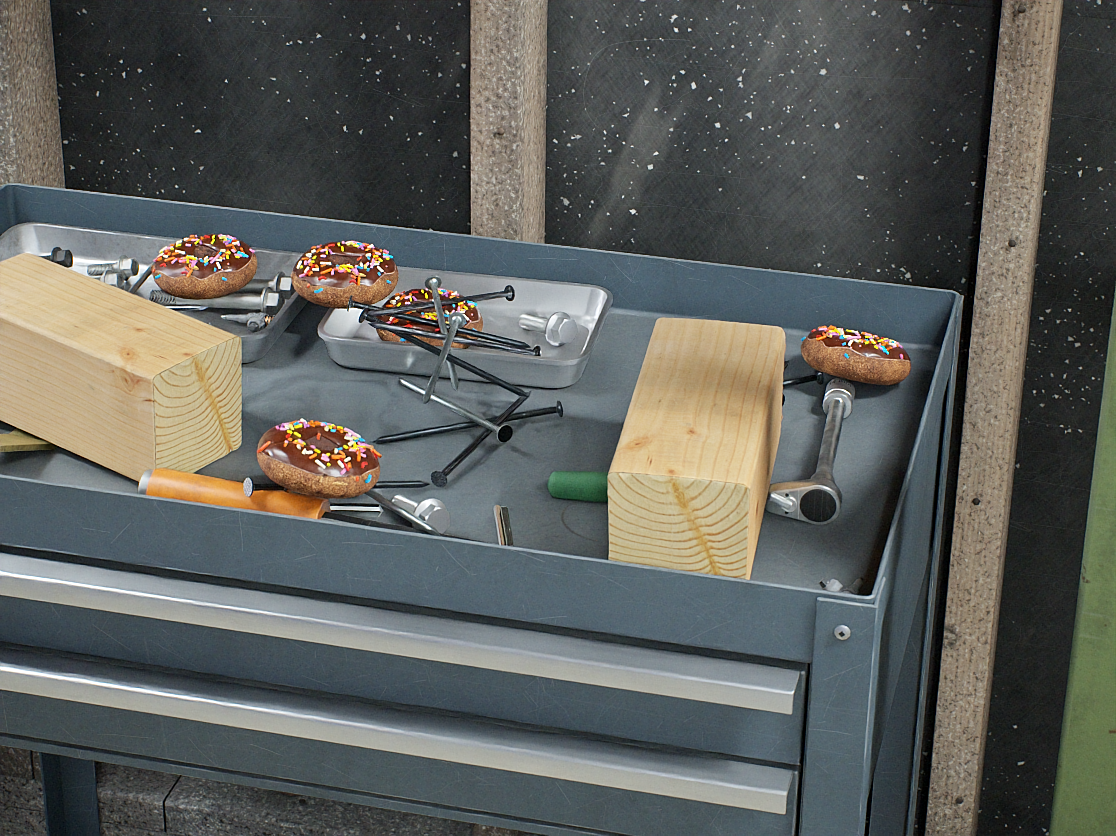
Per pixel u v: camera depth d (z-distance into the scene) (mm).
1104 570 1549
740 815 1660
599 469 1805
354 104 2158
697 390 1679
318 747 1720
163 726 1745
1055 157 2025
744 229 2119
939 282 2098
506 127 2035
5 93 2133
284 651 1692
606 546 1711
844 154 2068
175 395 1747
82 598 1683
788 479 1796
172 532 1668
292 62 2154
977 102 2021
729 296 2004
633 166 2117
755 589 1579
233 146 2203
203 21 2157
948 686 2164
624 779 1640
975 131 2032
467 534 1723
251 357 1936
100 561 1705
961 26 1997
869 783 1745
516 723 1678
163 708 1707
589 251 2016
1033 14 1891
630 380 1928
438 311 1933
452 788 1708
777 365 1716
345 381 1920
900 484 1792
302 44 2144
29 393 1806
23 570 1694
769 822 1657
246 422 1861
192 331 1785
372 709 1690
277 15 2138
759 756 1636
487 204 2069
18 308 1800
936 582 2073
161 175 2233
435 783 1709
